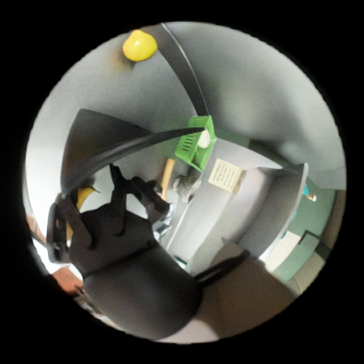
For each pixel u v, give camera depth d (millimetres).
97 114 73
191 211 611
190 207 614
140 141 75
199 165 536
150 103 160
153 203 84
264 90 111
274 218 266
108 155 53
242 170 484
